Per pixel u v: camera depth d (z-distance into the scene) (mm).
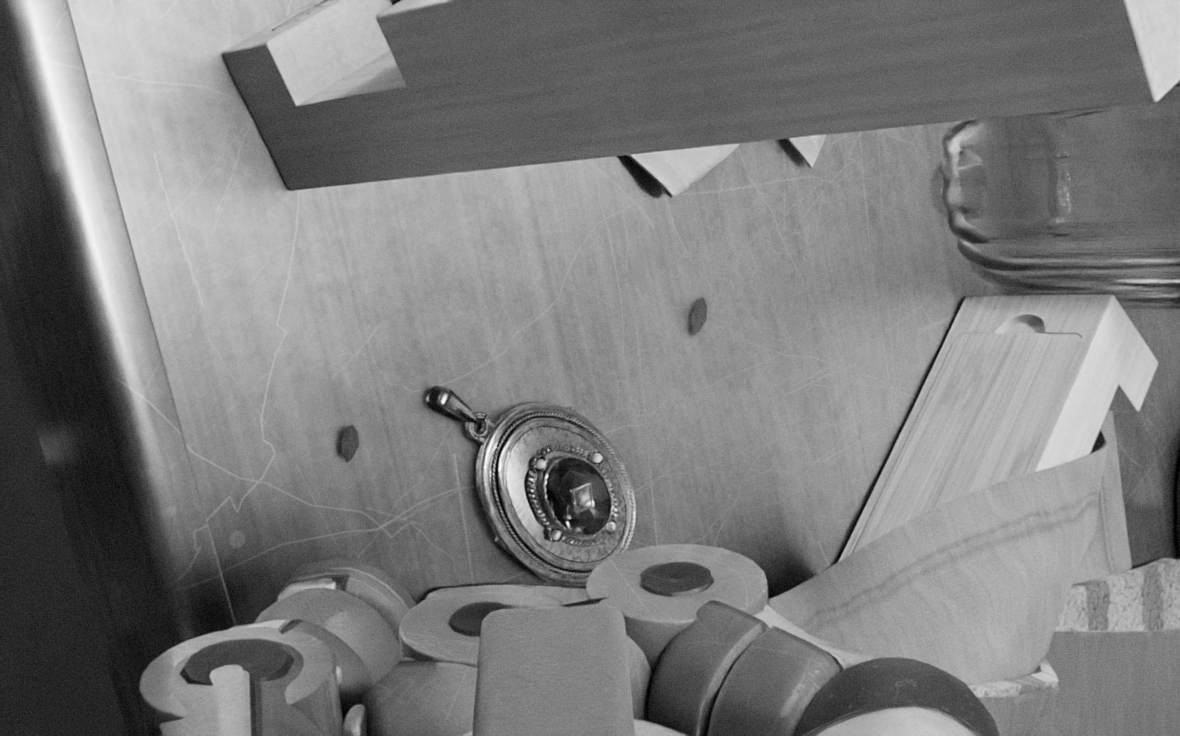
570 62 221
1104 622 444
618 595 216
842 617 351
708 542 351
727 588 217
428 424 304
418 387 302
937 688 190
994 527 352
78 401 273
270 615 253
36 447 305
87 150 259
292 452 285
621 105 219
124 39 264
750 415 359
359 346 294
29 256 270
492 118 238
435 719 197
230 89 277
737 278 356
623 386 335
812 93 196
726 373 354
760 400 361
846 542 381
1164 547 473
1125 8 163
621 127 221
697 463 349
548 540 314
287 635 239
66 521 291
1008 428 372
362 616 253
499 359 314
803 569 371
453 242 307
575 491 314
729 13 198
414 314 302
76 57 257
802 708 194
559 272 324
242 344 279
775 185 363
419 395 303
